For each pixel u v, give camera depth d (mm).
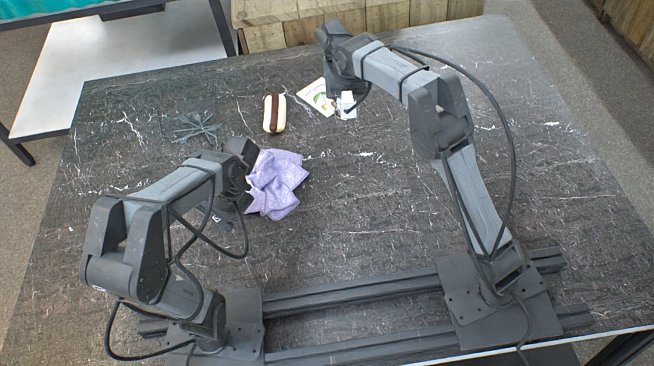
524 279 939
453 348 913
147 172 1302
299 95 1430
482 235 817
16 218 2336
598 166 1157
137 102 1493
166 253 1132
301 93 1434
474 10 1713
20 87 3007
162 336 1004
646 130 2262
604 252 1016
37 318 1061
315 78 1474
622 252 1012
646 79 2471
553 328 885
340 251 1086
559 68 2592
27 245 2226
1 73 3125
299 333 977
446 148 775
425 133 766
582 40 2717
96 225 610
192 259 1114
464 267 979
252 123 1379
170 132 1392
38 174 2509
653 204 2012
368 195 1175
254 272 1075
